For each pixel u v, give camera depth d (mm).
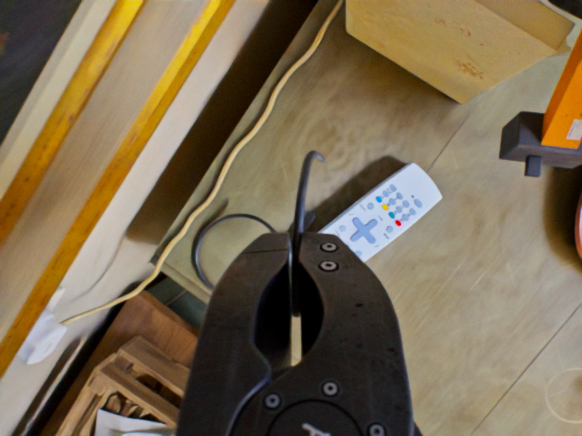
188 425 113
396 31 380
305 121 485
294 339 508
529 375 477
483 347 481
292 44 479
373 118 475
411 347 491
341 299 148
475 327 480
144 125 316
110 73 278
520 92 454
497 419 485
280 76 484
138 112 311
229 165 496
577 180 454
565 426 477
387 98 471
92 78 258
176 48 303
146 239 674
